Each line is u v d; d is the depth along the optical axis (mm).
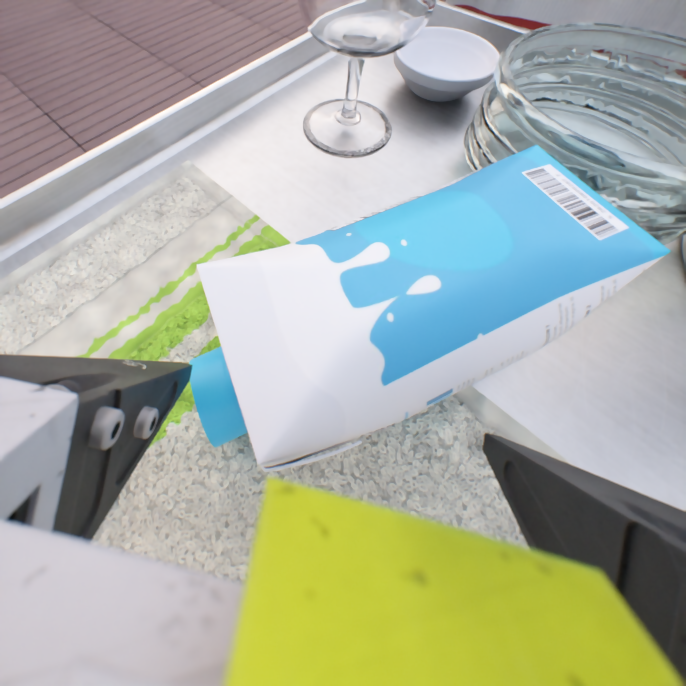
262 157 237
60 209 206
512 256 109
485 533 123
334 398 94
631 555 64
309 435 91
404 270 107
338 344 96
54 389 58
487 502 128
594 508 71
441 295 103
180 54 1963
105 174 216
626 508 69
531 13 342
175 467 134
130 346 160
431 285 104
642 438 144
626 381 155
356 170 230
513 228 115
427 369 102
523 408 149
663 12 283
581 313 115
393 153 239
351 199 216
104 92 1759
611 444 142
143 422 82
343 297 103
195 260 186
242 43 2030
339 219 207
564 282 111
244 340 101
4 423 50
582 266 112
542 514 84
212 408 119
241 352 100
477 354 106
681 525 68
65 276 181
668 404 151
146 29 2129
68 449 58
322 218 207
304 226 204
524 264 109
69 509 62
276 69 275
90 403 62
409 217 121
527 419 147
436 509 127
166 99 1728
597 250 113
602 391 153
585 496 73
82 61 1925
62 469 58
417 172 229
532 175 132
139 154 226
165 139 234
